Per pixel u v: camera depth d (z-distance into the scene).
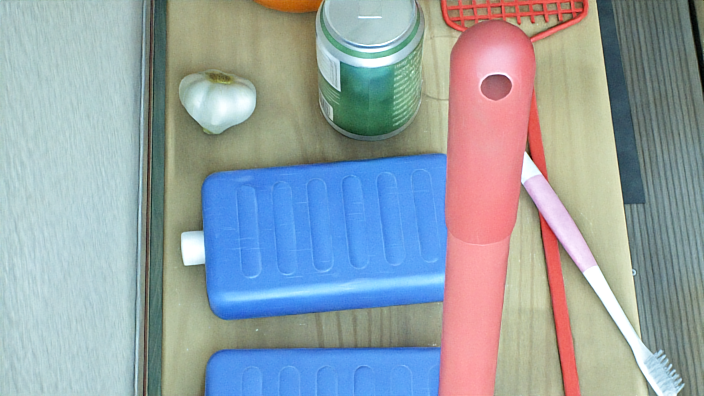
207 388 0.949
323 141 1.062
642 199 1.942
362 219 0.996
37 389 0.676
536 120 1.063
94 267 0.850
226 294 0.975
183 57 1.092
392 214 0.998
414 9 0.971
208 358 0.991
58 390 0.726
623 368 0.987
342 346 0.995
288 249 0.987
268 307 0.985
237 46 1.096
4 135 0.629
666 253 1.911
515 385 0.982
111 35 0.955
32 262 0.676
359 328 1.000
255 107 1.074
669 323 1.870
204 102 1.032
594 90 1.079
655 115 1.999
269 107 1.074
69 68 0.794
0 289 0.610
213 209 1.001
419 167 1.014
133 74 1.055
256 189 1.007
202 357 0.992
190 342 0.996
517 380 0.984
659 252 1.912
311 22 1.105
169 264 1.021
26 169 0.672
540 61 1.090
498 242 0.589
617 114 1.995
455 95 0.531
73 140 0.798
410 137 1.063
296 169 1.014
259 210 1.000
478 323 0.633
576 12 1.106
